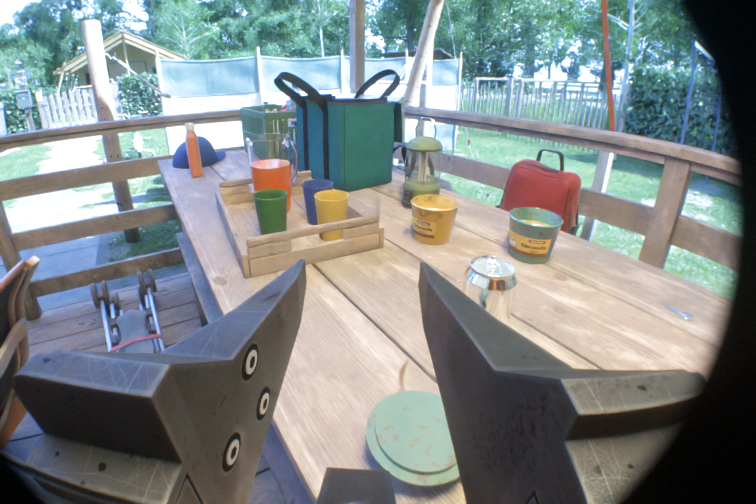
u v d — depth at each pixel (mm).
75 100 7918
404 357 468
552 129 1188
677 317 500
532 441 53
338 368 453
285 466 620
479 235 820
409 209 979
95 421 51
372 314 554
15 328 755
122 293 1942
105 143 2278
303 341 502
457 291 100
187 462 55
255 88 3455
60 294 1919
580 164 4497
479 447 73
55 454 53
